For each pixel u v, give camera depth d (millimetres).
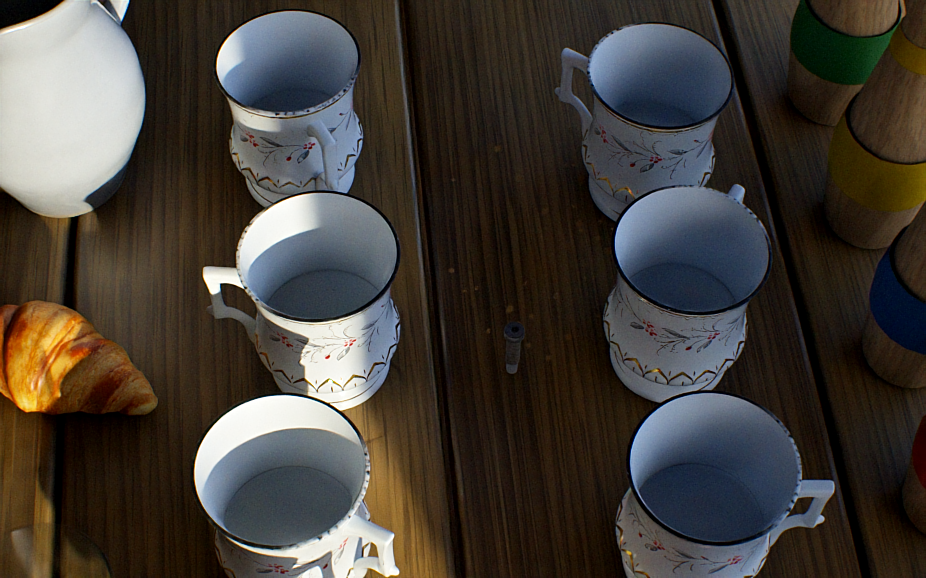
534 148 948
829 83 920
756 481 747
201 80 981
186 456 821
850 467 820
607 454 824
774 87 981
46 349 815
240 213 918
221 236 908
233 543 702
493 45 1000
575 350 863
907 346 802
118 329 869
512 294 885
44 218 915
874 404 842
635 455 713
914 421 836
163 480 813
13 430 829
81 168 853
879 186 844
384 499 808
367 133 955
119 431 830
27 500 804
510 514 803
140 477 813
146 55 994
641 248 819
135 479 813
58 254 899
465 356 860
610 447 827
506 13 1017
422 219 1381
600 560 787
